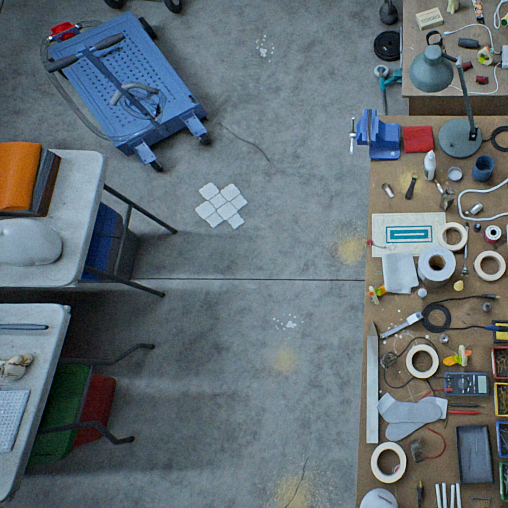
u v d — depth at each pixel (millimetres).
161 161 2802
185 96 2729
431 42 1978
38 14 3116
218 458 2290
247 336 2472
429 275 1518
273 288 2556
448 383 1503
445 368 1551
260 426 2332
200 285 2561
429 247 1549
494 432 1489
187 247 2631
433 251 1544
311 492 2241
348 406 2360
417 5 2038
